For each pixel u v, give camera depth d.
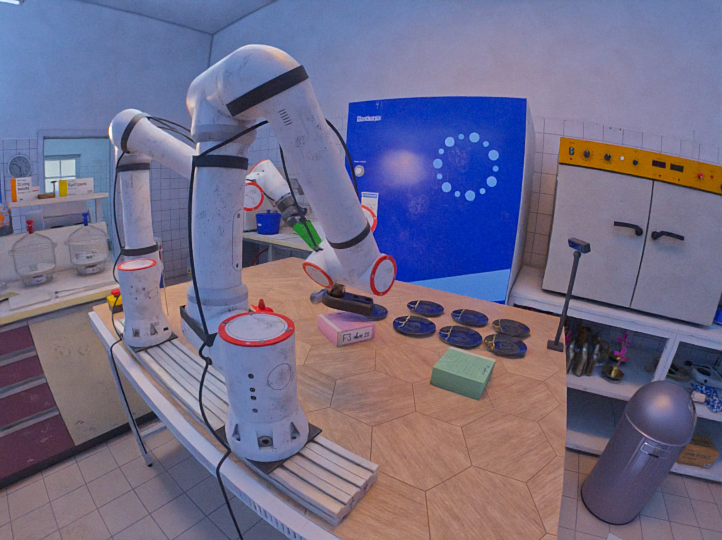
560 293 1.566
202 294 0.484
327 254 0.648
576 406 1.802
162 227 3.959
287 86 0.360
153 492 1.092
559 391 0.715
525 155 1.312
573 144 1.288
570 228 1.398
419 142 1.570
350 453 0.486
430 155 1.555
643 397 0.974
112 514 0.904
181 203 4.144
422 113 1.524
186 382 0.619
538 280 1.808
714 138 1.239
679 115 1.351
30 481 0.869
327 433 0.582
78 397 1.125
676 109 1.353
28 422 0.887
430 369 0.838
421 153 1.578
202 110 0.416
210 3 2.820
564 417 0.611
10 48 1.646
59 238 1.364
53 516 0.771
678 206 1.051
